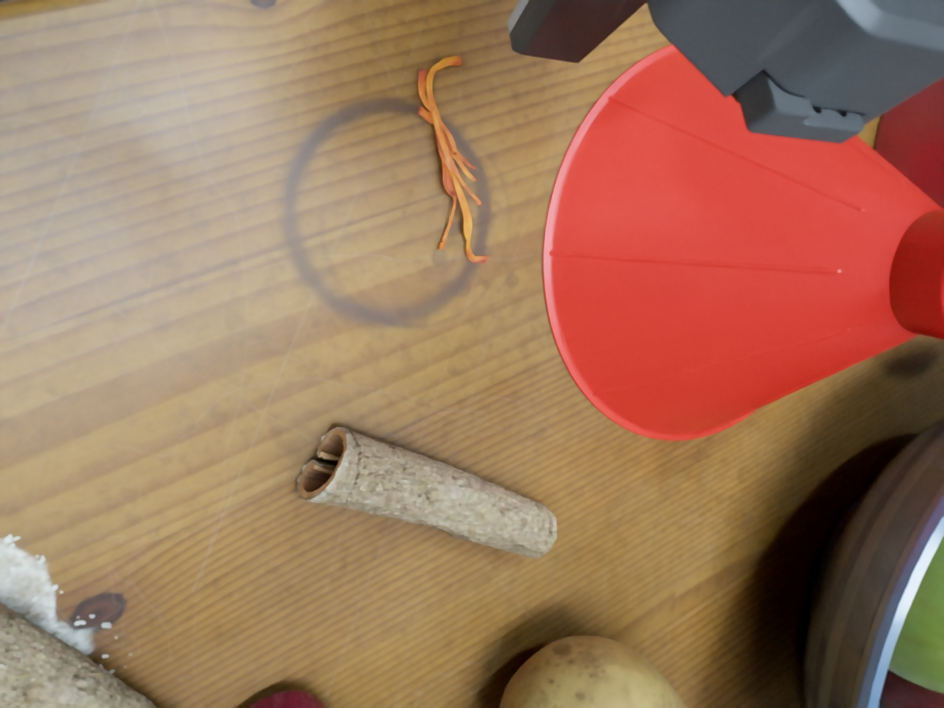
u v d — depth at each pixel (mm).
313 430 242
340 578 256
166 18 202
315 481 241
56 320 203
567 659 264
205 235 216
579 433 293
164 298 214
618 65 271
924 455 310
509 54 251
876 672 272
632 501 312
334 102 227
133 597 225
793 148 245
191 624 235
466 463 271
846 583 304
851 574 303
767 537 356
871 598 285
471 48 244
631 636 326
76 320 205
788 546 365
